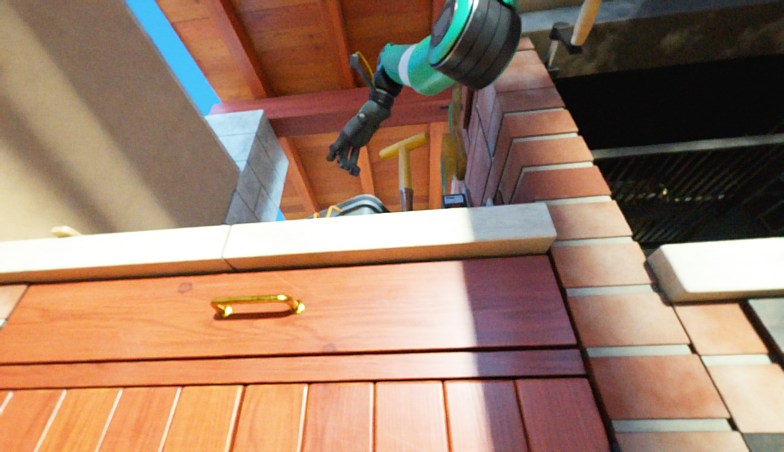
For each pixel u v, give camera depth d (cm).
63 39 83.8
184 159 126.7
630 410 33.0
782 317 35.2
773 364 33.8
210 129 145.0
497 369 37.6
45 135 78.2
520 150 55.2
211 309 45.6
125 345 44.0
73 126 85.0
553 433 33.0
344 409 36.5
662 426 32.3
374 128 78.9
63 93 83.0
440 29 41.0
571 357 37.4
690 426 32.0
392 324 41.3
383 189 305.3
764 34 75.1
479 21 37.6
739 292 36.1
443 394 36.4
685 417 32.2
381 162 279.4
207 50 201.2
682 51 78.3
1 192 69.0
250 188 175.9
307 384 41.8
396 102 198.6
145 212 106.4
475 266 44.4
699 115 120.5
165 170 116.4
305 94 215.6
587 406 33.9
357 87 226.0
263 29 190.4
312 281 46.1
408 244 43.2
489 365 38.0
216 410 38.1
